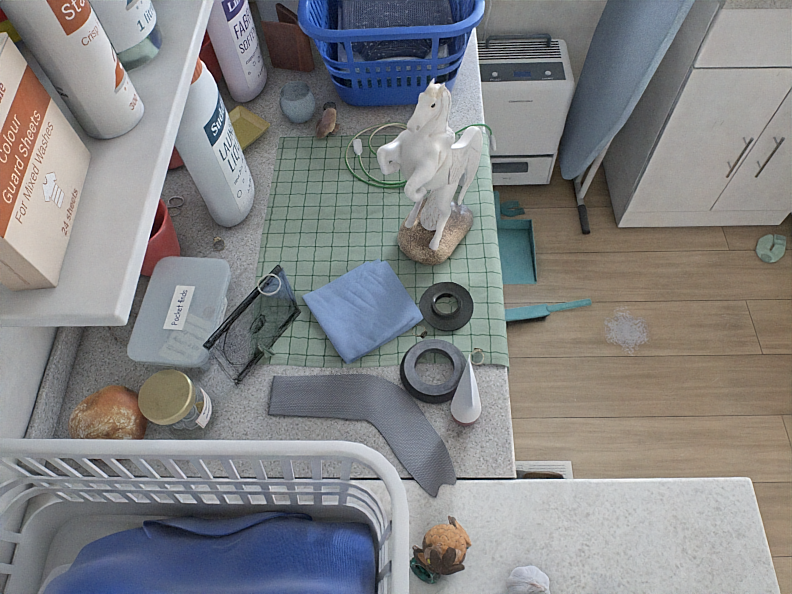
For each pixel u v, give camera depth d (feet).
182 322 2.664
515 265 6.370
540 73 5.586
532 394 5.660
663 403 5.550
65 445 1.912
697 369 5.699
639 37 4.692
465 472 2.447
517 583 2.124
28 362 2.509
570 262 6.372
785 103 4.935
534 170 6.571
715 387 5.600
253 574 2.009
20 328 2.461
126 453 1.895
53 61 1.436
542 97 5.650
